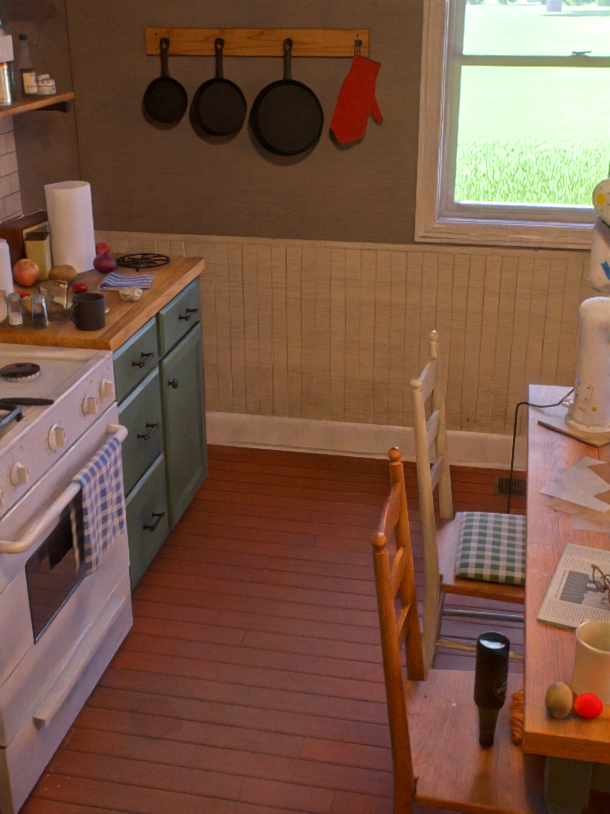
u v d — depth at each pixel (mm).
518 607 3140
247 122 3722
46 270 3157
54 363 2606
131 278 3158
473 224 3685
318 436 4129
